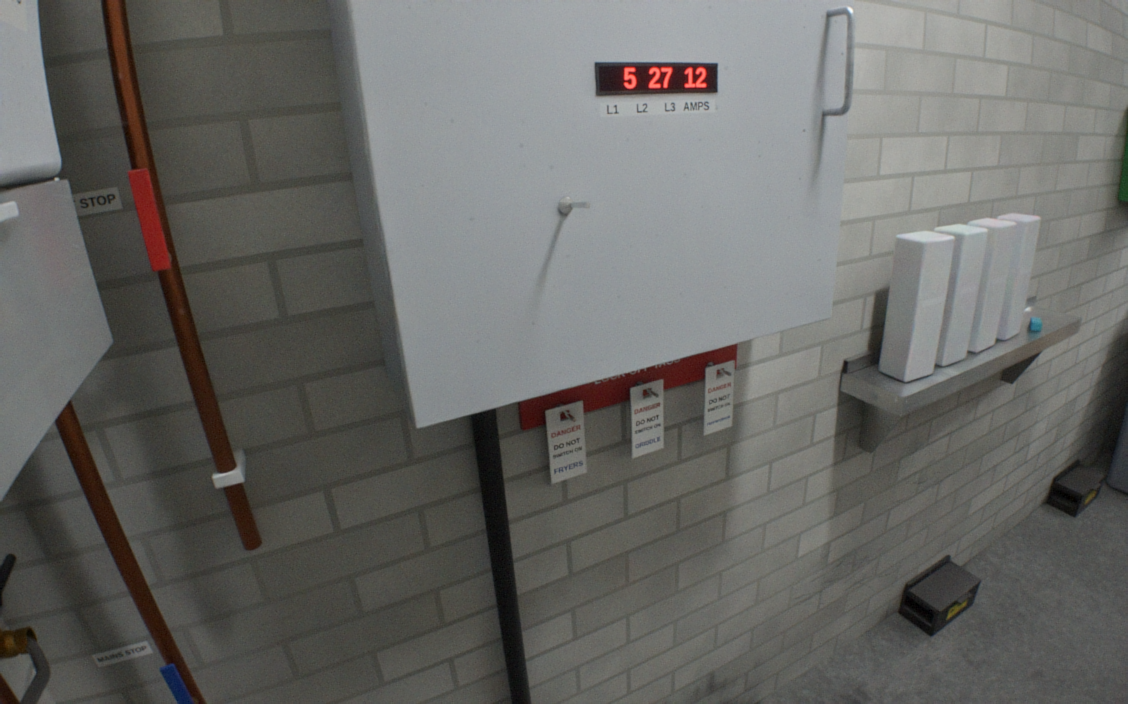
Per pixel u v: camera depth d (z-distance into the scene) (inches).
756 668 53.42
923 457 55.71
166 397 24.18
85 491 21.75
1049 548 70.69
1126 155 60.02
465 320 23.01
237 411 25.78
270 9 21.63
